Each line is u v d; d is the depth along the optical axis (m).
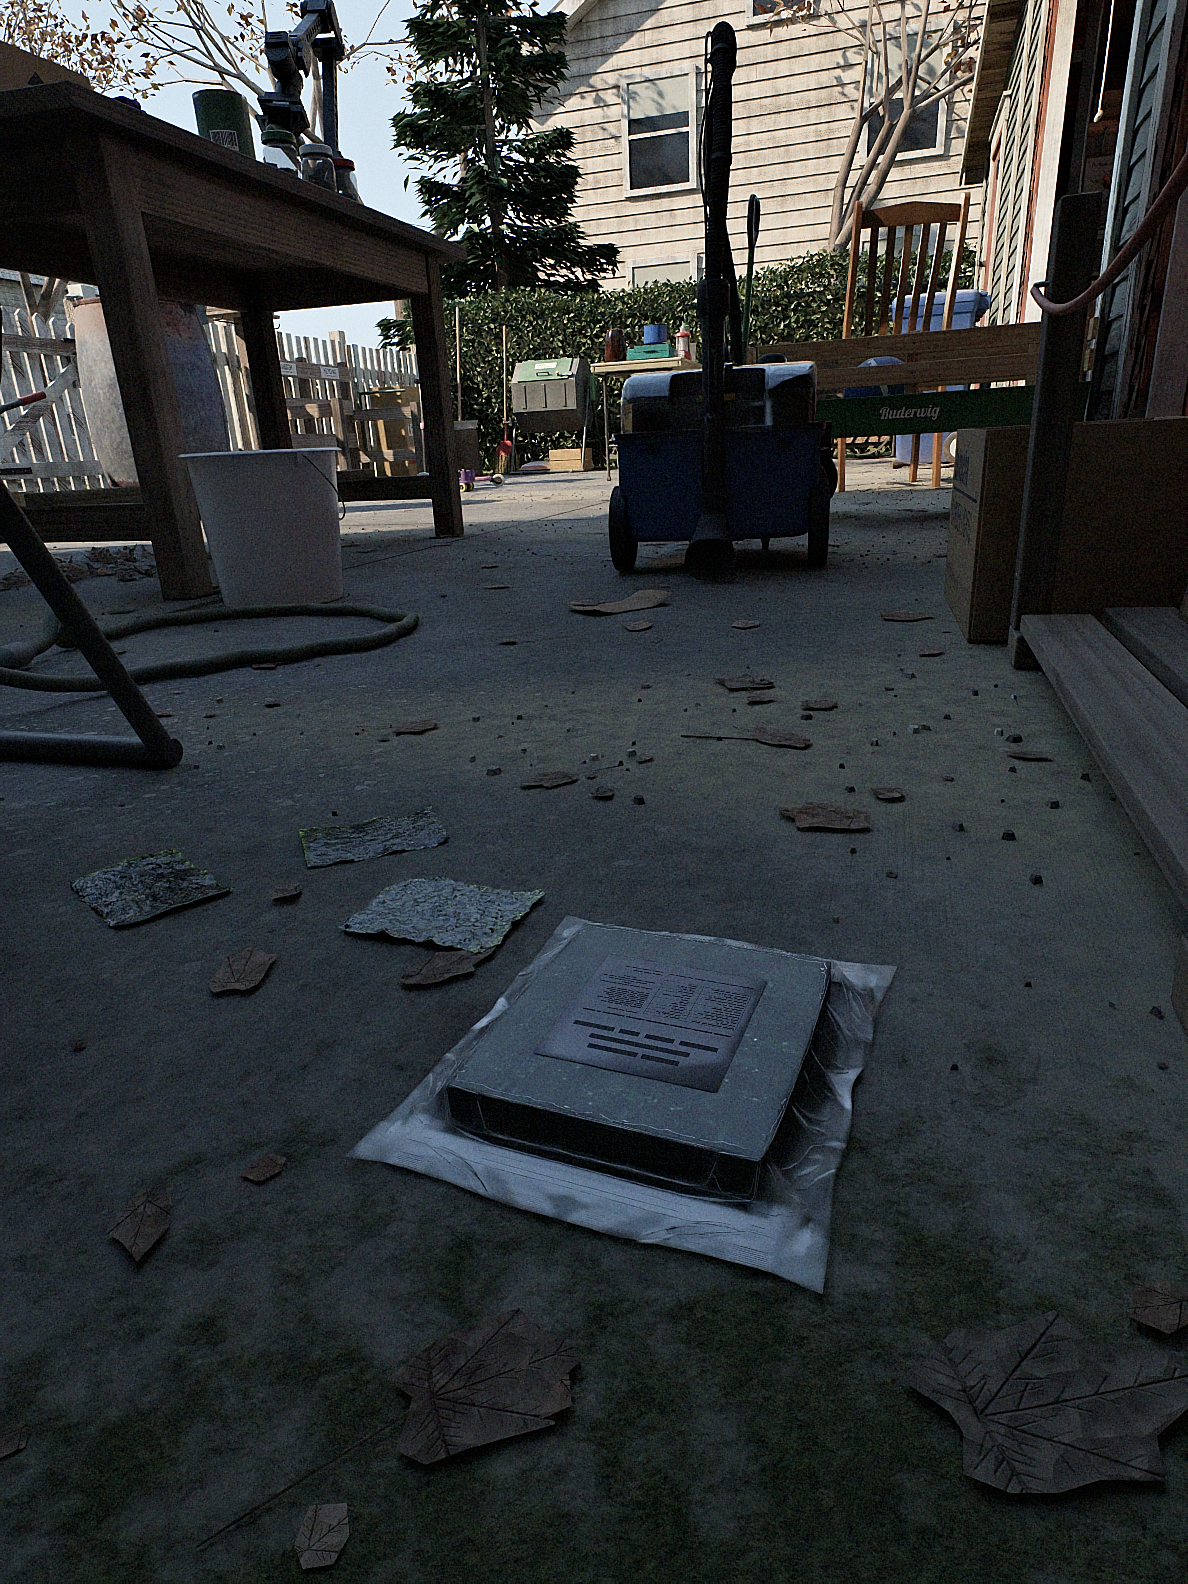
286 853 0.651
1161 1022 0.423
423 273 2.710
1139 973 0.460
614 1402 0.269
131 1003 0.480
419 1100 0.396
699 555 1.761
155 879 0.614
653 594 1.564
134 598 1.933
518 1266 0.314
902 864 0.586
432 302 2.752
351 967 0.502
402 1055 0.426
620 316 9.053
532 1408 0.266
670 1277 0.307
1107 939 0.491
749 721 0.895
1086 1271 0.303
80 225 2.230
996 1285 0.299
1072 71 5.203
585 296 9.055
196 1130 0.386
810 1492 0.244
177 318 4.138
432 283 2.743
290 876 0.615
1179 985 0.422
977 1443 0.251
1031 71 5.017
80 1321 0.304
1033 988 0.452
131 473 4.225
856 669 1.066
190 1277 0.318
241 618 1.627
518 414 8.793
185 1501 0.251
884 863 0.589
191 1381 0.282
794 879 0.574
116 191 1.649
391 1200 0.345
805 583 1.687
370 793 0.757
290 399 7.120
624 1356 0.282
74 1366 0.289
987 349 2.798
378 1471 0.255
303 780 0.796
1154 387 2.324
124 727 0.986
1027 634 0.978
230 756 0.871
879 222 3.653
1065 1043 0.412
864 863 0.590
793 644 1.209
